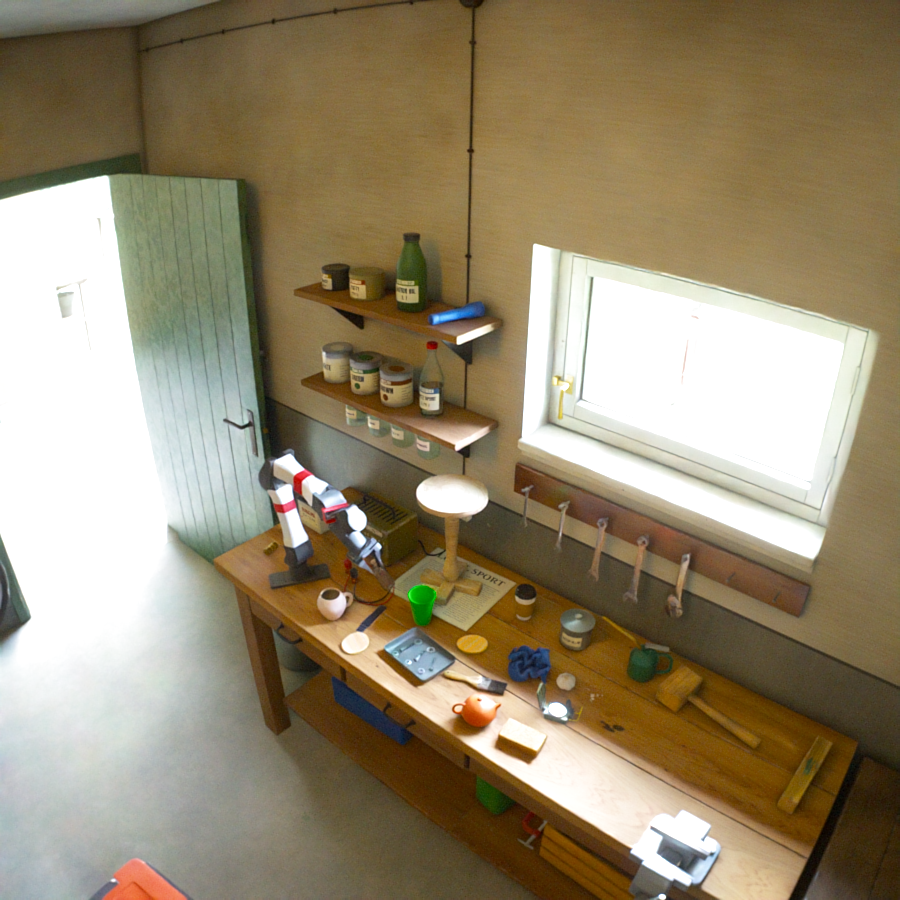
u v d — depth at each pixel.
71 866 2.145
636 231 1.625
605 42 1.470
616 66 1.480
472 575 2.331
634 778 1.639
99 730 2.717
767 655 1.808
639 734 1.760
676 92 1.417
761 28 1.232
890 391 1.357
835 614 1.627
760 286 1.474
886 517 1.457
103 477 4.509
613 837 1.496
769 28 1.221
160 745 2.684
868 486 1.464
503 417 2.137
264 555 2.406
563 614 2.051
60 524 4.020
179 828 2.352
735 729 1.727
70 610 3.361
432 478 2.173
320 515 1.997
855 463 1.468
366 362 2.256
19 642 3.125
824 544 1.589
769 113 1.303
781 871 1.379
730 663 1.902
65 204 11.688
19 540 3.858
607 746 1.729
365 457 2.672
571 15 1.491
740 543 1.751
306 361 2.699
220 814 2.425
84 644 3.158
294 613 2.156
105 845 2.245
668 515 1.871
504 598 2.237
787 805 1.509
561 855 2.037
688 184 1.492
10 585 3.130
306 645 2.218
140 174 2.786
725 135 1.387
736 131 1.368
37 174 2.606
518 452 2.150
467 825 2.247
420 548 2.460
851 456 1.470
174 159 2.827
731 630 1.862
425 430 2.094
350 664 1.985
